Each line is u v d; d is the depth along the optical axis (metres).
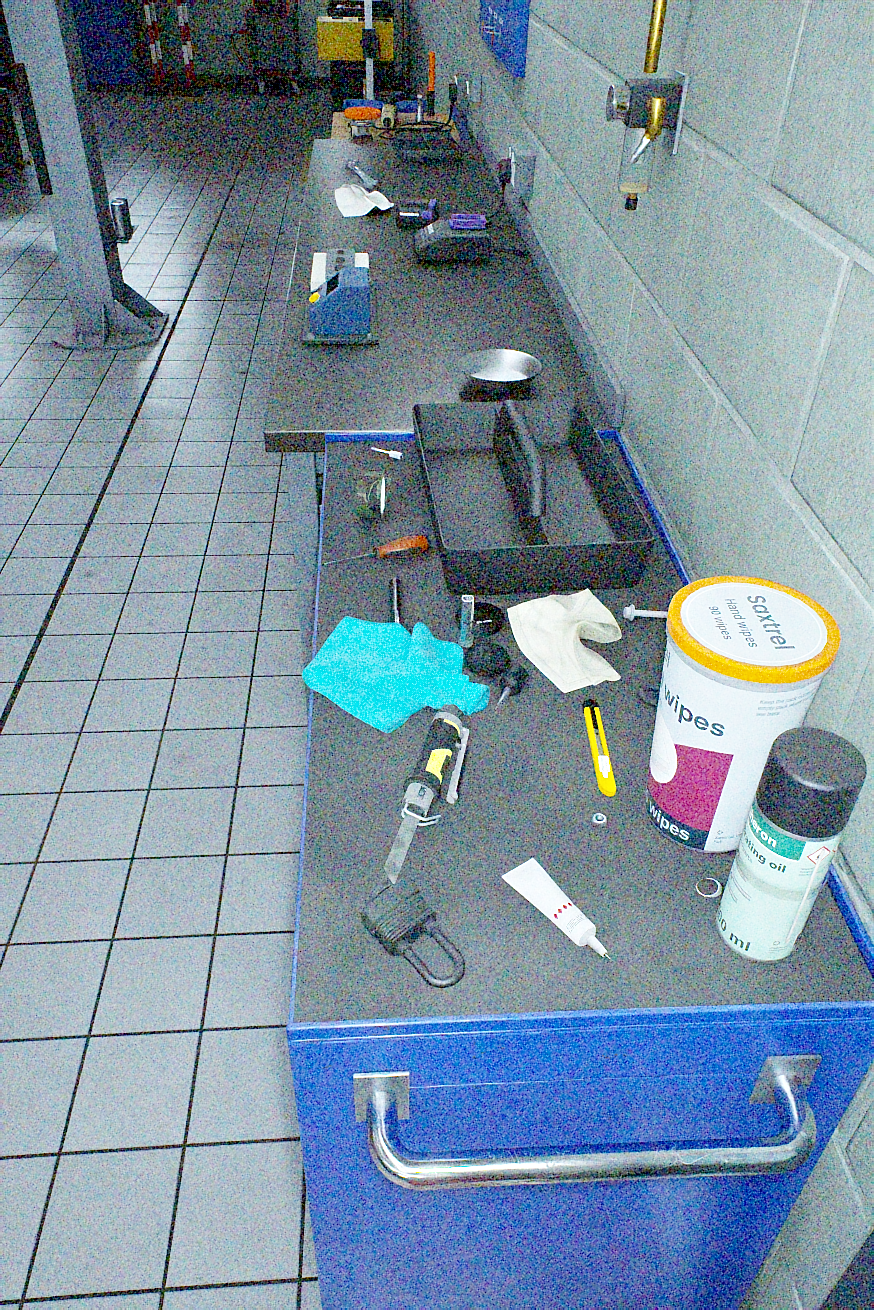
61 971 1.802
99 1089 1.628
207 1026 1.719
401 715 0.998
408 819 0.870
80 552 2.947
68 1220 1.472
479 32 3.225
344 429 1.592
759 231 1.041
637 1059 0.767
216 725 2.341
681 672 0.768
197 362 4.165
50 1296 1.396
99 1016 1.732
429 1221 0.925
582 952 0.783
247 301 4.802
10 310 4.616
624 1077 0.783
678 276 1.312
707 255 1.198
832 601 0.890
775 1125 0.844
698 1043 0.757
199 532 3.053
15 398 3.827
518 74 2.522
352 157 3.237
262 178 6.857
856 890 0.863
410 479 1.421
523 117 2.557
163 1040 1.697
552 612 1.134
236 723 2.347
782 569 0.995
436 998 0.748
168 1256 1.436
